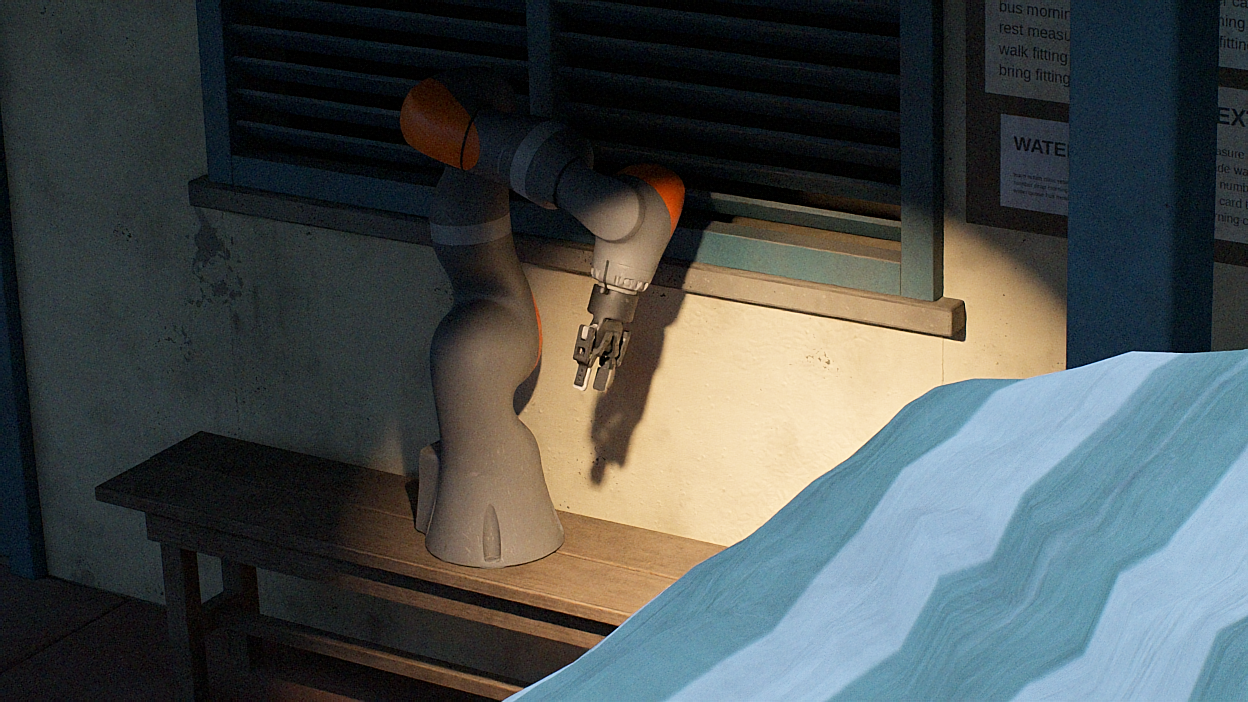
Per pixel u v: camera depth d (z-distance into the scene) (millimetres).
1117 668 1341
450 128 5242
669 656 1493
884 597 1508
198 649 5991
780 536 1619
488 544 5512
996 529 1533
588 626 5402
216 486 5880
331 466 5956
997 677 1353
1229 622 1299
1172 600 1380
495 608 5500
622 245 5112
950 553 1504
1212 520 1453
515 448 5476
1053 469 1567
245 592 6091
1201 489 1491
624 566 5495
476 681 5726
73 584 6551
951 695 1353
